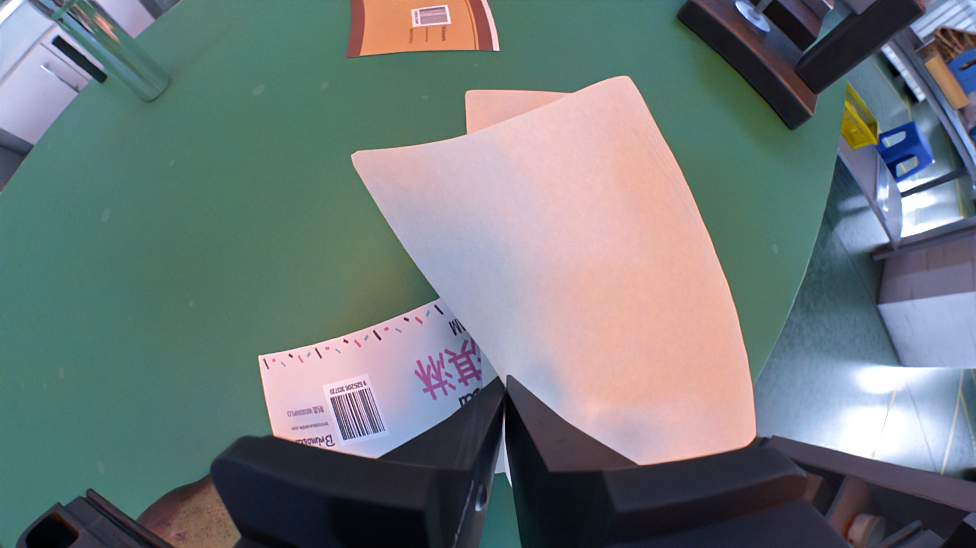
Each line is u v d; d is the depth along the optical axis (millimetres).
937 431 980
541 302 131
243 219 151
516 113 176
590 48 197
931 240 788
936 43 490
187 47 177
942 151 1961
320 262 150
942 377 1087
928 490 266
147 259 139
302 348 140
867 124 1050
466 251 107
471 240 112
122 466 108
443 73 180
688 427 129
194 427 123
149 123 159
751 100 207
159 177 151
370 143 166
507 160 135
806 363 998
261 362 136
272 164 159
